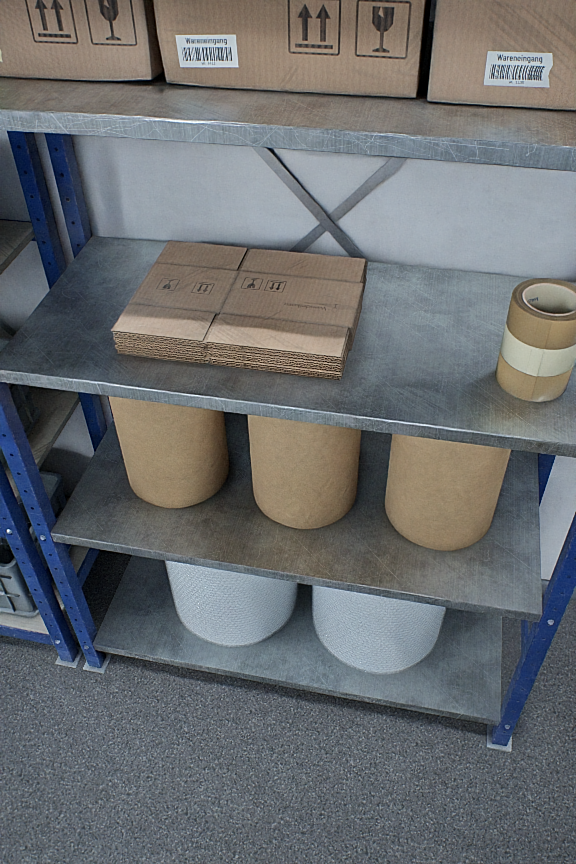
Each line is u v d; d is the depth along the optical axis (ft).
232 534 4.984
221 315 4.071
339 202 4.577
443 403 3.775
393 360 4.028
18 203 5.063
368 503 5.158
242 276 4.346
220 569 4.884
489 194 4.345
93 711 5.992
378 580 4.702
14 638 6.479
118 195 4.862
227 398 3.829
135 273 4.695
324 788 5.533
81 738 5.833
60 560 5.225
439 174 4.327
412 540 4.891
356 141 2.783
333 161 4.407
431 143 2.729
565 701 5.983
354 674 5.767
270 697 6.058
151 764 5.680
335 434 4.464
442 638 5.976
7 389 4.258
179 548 4.907
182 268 4.420
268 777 5.598
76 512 5.142
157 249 4.900
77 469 6.918
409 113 2.868
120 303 4.460
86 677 6.207
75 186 4.719
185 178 4.681
